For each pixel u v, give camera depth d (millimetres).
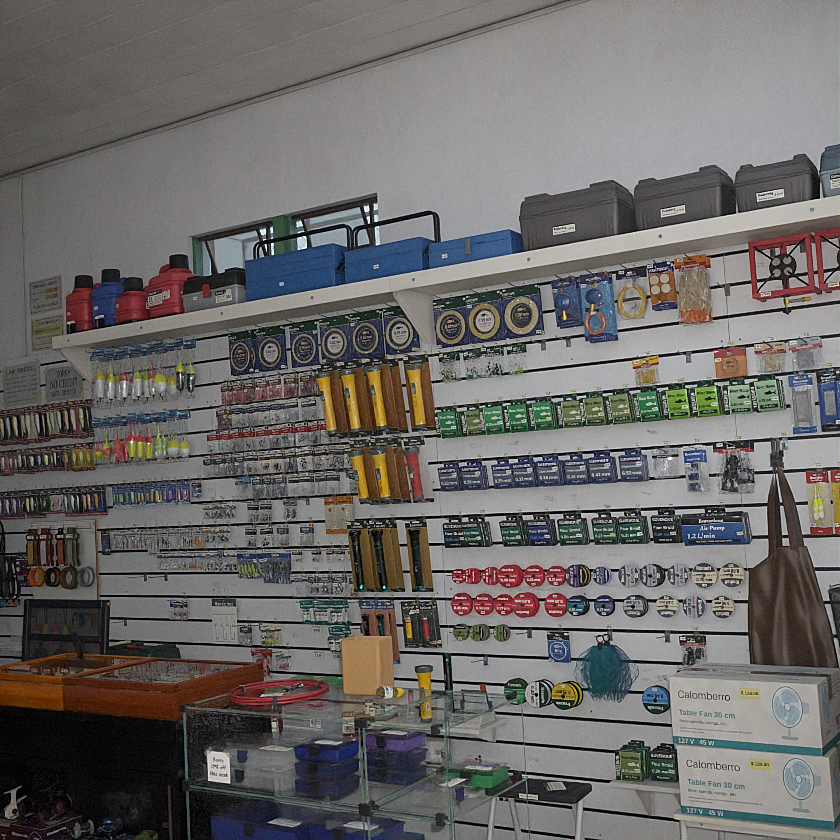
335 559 4625
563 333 4113
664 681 3864
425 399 4386
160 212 5304
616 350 3997
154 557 5230
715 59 3851
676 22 3932
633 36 4019
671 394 3792
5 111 4992
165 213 5286
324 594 4632
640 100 3997
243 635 4879
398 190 4559
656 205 3660
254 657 4878
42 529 5564
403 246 4201
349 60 4620
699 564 3777
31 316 5798
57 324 5683
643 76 3994
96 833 3187
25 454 5681
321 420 4616
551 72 4195
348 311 4655
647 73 3986
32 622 4266
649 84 3980
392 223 4571
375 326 4531
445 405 4382
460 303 4338
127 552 5330
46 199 5760
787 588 3499
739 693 3279
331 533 4638
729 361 3741
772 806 3213
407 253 4188
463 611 4271
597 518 3964
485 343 4292
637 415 3872
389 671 2856
